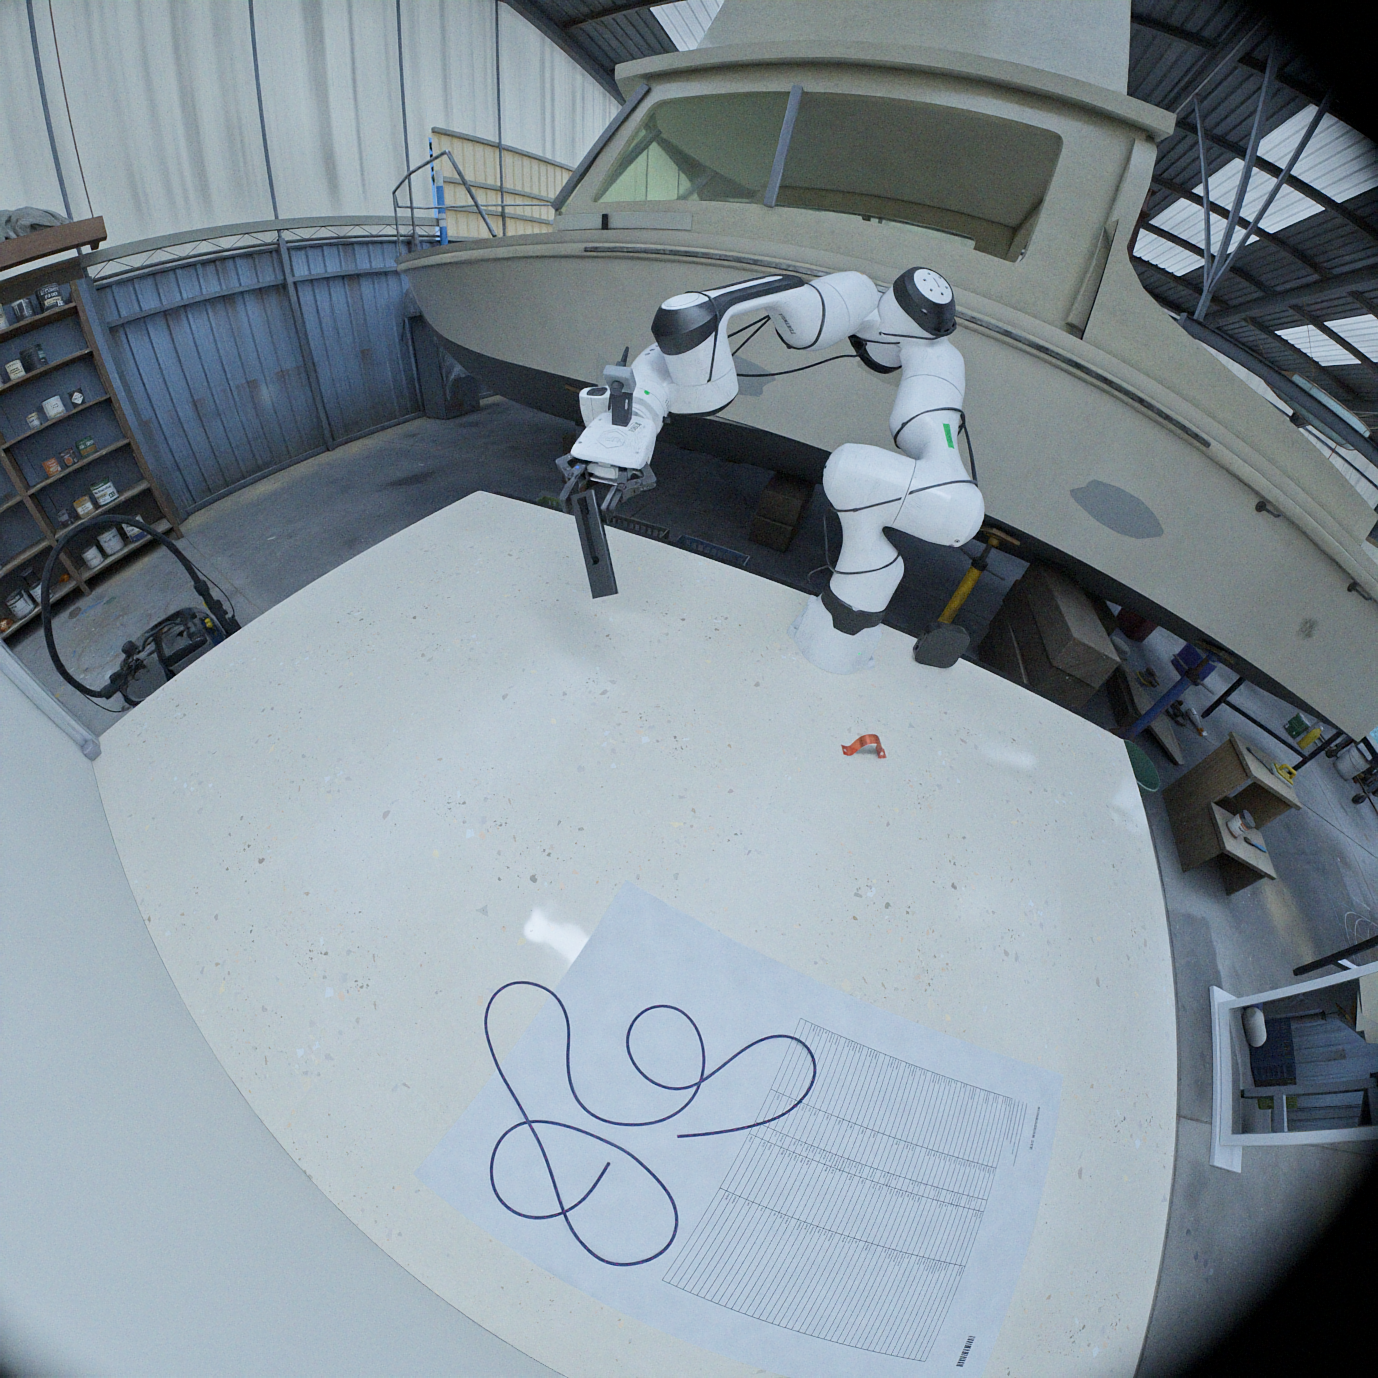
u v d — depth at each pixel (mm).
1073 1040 254
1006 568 2523
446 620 821
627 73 840
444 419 4766
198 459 2998
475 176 3610
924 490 481
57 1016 148
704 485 3152
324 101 1937
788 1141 261
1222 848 667
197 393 2727
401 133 2677
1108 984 284
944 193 1269
